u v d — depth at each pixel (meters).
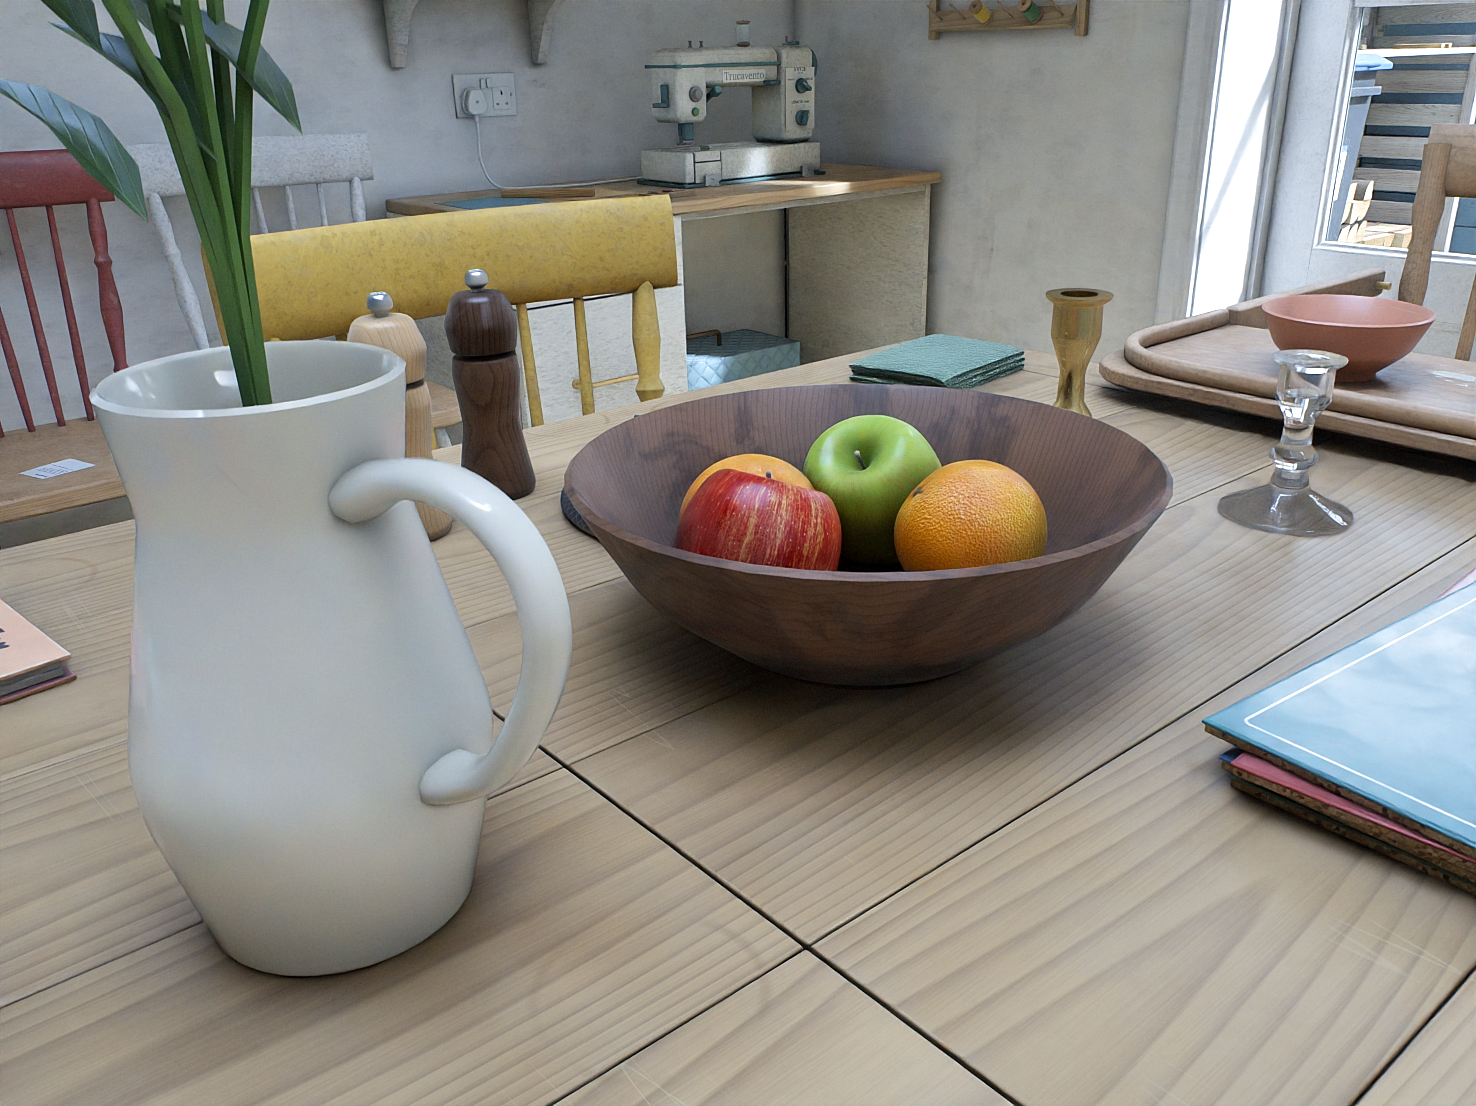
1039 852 0.451
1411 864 0.438
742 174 2.651
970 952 0.402
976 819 0.471
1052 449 0.661
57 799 0.497
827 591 0.469
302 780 0.356
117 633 0.641
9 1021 0.382
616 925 0.418
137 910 0.431
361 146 2.323
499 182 2.684
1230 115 2.337
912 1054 0.362
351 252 1.026
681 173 2.563
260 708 0.350
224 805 0.356
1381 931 0.407
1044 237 2.679
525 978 0.395
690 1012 0.379
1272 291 2.559
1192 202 2.379
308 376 0.403
